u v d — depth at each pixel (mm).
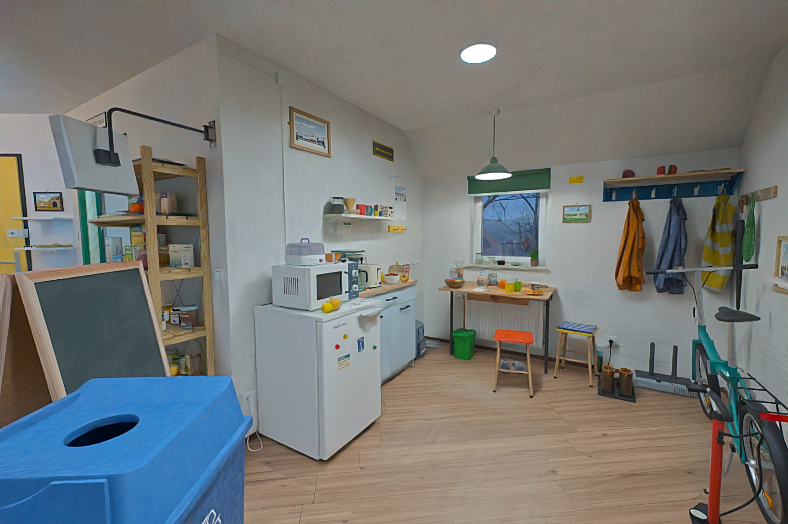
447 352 3671
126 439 783
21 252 3158
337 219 2737
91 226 2160
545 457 1947
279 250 2257
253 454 1988
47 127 3094
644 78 2430
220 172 1922
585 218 3164
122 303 1484
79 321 1259
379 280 2729
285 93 2256
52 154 3112
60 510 604
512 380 2964
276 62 2167
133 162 1780
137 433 806
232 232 1967
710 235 2631
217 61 1863
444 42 1950
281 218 2262
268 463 1908
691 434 2173
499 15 1716
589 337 2841
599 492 1687
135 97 2377
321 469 1856
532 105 2911
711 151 2691
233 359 2002
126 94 2442
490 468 1857
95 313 1336
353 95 2678
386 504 1614
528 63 2197
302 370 1899
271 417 2073
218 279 1981
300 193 2395
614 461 1914
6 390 1155
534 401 2593
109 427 1070
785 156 1968
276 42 1944
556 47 2014
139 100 2350
